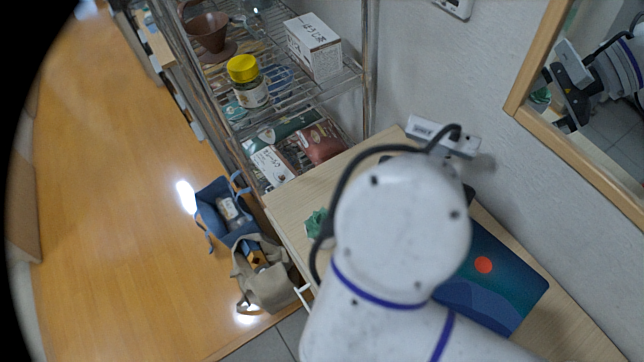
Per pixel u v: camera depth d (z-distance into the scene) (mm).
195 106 1214
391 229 219
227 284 1527
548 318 524
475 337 266
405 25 547
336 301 265
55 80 2412
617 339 503
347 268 255
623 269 429
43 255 1591
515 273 561
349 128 1026
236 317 1452
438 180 206
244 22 766
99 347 1367
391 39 603
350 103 918
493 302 537
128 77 2330
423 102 631
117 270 1557
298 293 651
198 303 1481
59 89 2333
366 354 263
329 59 638
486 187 609
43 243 1628
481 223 613
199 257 1595
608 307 490
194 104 1205
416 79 609
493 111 492
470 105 527
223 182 1595
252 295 1378
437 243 213
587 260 483
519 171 514
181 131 2018
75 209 1740
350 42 734
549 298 541
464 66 490
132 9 1739
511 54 407
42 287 1499
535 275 559
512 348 268
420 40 539
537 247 573
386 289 237
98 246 1622
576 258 502
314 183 659
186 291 1509
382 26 602
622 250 416
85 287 1508
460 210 210
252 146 928
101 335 1395
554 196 478
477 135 553
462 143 370
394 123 771
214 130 1251
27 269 1546
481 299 540
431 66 553
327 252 585
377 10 586
